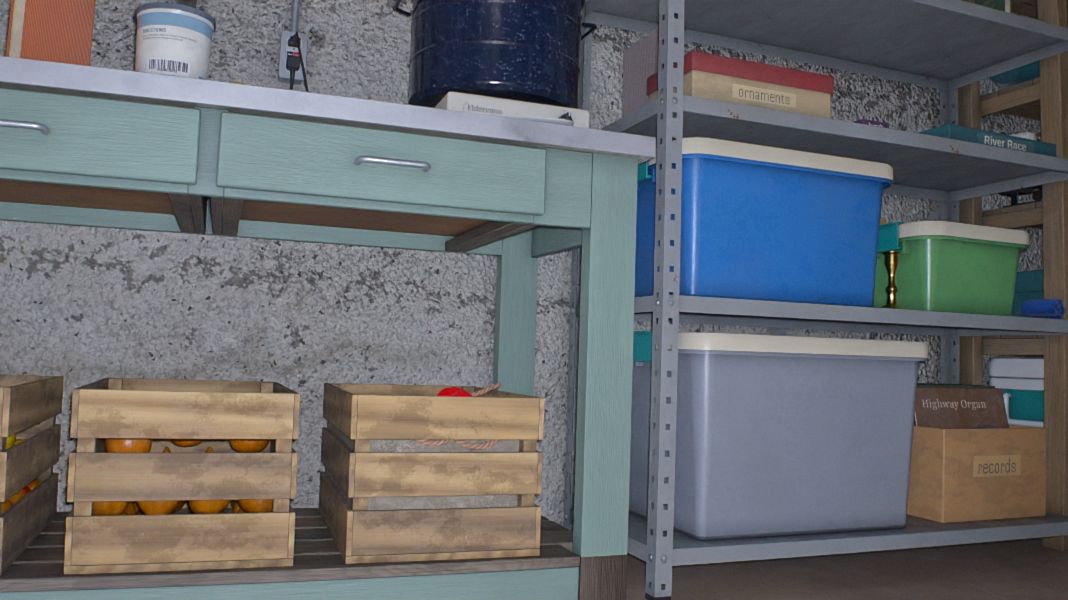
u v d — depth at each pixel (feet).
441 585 4.588
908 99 8.315
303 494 6.147
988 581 6.005
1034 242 8.798
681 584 5.788
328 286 6.277
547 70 5.298
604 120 7.133
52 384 5.014
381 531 4.548
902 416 6.216
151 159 4.117
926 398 6.975
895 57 7.788
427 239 6.323
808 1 6.659
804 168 6.030
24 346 5.572
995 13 6.614
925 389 6.998
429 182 4.590
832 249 6.199
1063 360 7.133
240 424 4.329
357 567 4.427
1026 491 6.809
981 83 8.659
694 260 5.819
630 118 6.035
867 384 6.101
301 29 6.312
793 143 6.699
